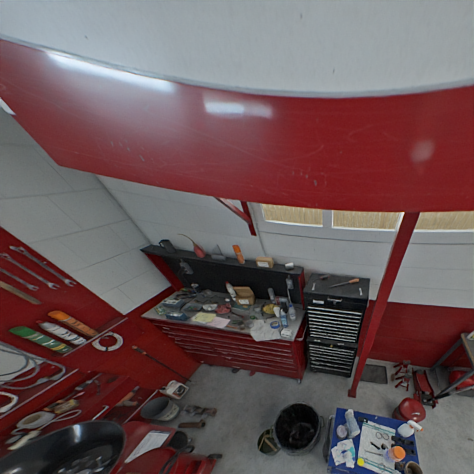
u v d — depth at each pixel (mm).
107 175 742
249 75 502
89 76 582
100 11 510
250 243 1912
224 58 497
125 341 2057
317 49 460
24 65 607
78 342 1719
